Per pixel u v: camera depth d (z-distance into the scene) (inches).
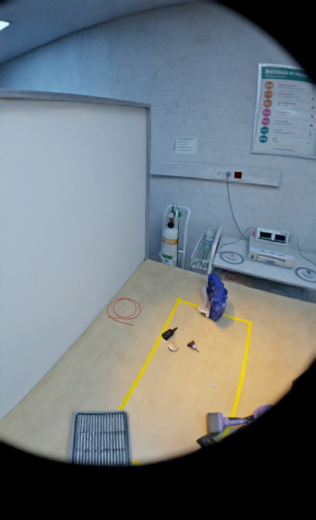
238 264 56.03
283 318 38.71
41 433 24.38
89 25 67.95
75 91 82.90
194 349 35.37
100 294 43.10
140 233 55.04
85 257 36.28
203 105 61.53
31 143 23.40
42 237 27.39
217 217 72.20
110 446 22.80
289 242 58.37
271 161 57.32
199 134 65.43
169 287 50.30
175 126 68.40
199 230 77.49
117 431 23.45
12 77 97.87
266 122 54.15
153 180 79.84
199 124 64.29
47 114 24.38
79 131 29.44
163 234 70.71
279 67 46.77
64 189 29.12
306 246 59.53
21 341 27.24
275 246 57.13
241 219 68.05
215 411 25.73
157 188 80.19
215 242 57.78
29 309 27.61
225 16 47.97
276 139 54.35
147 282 52.36
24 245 25.22
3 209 22.08
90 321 41.72
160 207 82.50
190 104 63.37
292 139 52.10
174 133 69.44
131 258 53.08
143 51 63.98
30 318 28.02
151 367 33.10
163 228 75.64
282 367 29.64
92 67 75.16
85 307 39.21
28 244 25.70
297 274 49.54
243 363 31.80
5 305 24.27
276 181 56.93
